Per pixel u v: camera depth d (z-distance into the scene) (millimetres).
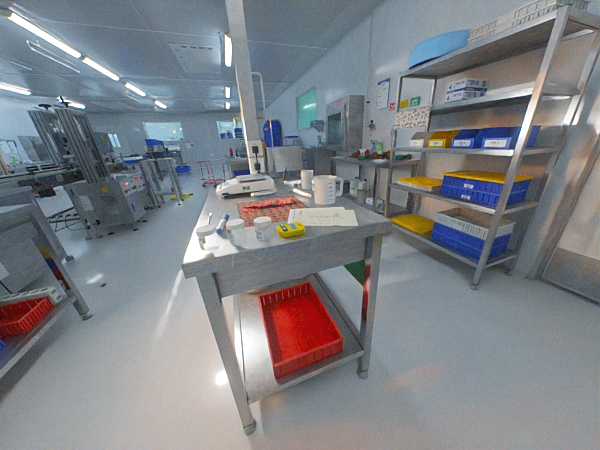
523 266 1549
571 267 1355
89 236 2566
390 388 901
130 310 1408
